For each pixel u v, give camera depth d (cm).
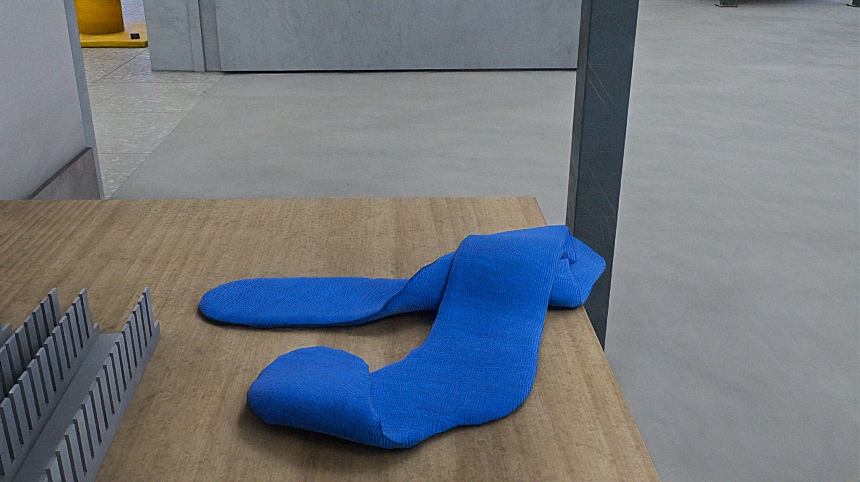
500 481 41.0
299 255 66.0
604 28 69.2
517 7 215.0
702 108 185.2
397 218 73.5
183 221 72.6
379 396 46.4
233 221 72.6
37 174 104.2
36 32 104.3
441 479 41.1
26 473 41.1
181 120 173.6
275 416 43.8
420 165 146.3
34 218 73.1
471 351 50.9
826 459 71.4
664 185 137.0
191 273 62.8
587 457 42.7
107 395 43.3
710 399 79.7
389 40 216.0
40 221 72.4
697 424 75.9
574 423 45.5
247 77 213.0
